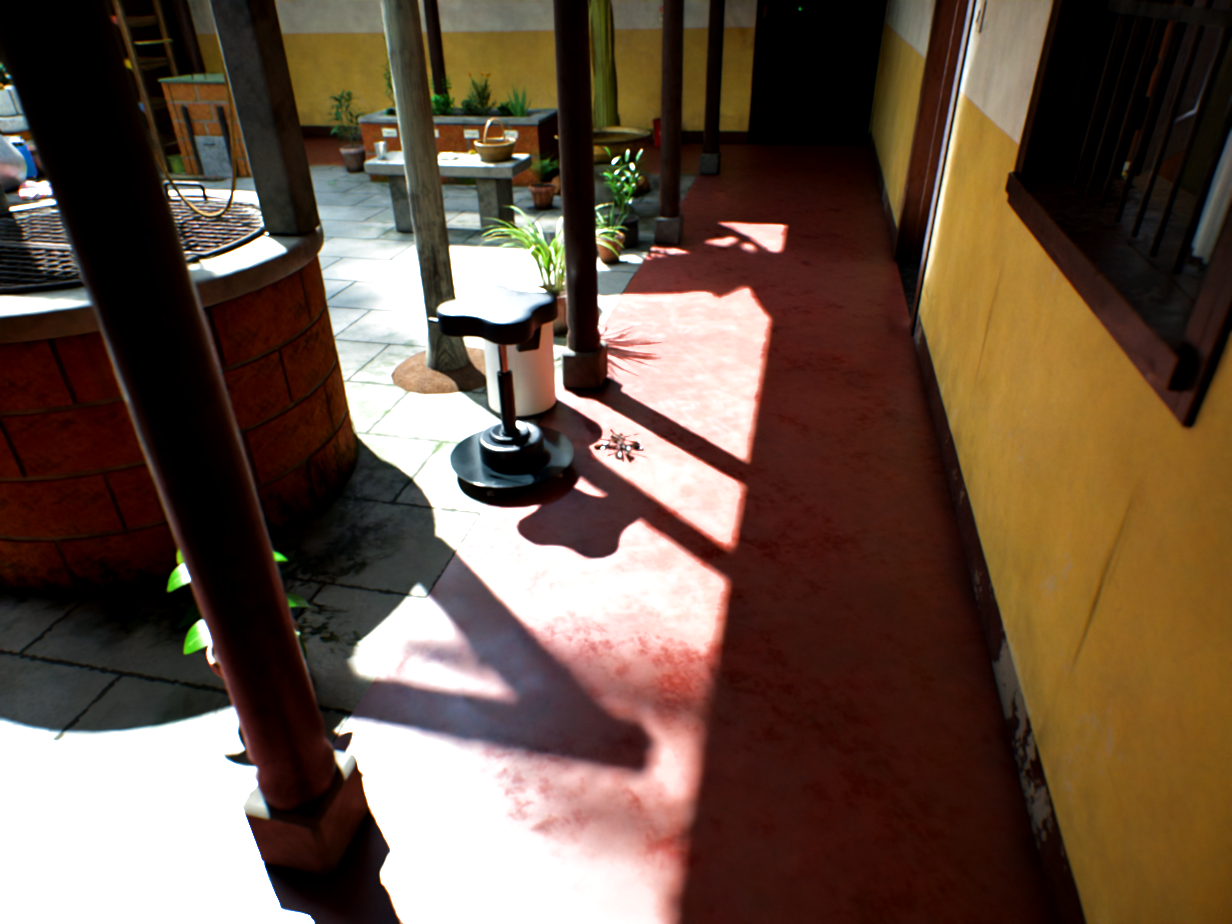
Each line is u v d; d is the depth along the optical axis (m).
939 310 3.024
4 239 2.289
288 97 2.167
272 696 1.298
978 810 1.566
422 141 2.902
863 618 2.034
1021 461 1.816
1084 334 1.509
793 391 3.152
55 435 1.973
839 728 1.740
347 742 1.743
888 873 1.461
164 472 1.081
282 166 2.185
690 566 2.230
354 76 8.354
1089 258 1.448
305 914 1.426
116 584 2.202
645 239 5.052
